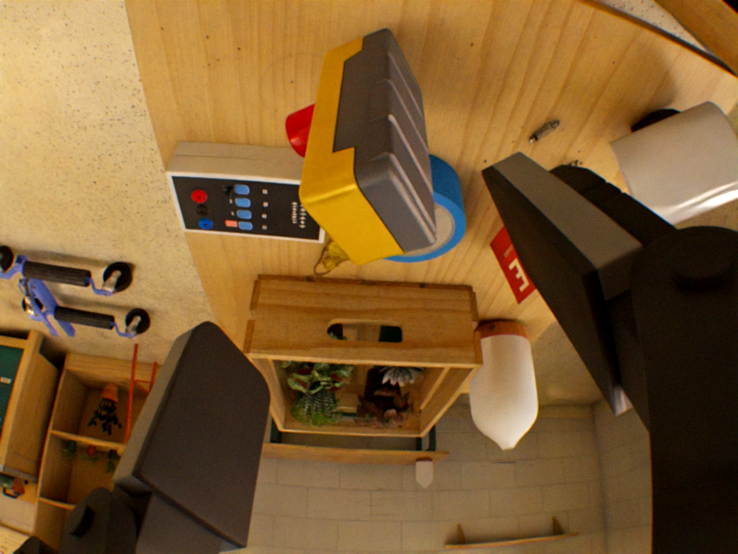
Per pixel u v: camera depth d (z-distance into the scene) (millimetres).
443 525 2581
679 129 254
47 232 1387
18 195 1198
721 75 257
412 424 825
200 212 378
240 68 297
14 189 1170
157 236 1430
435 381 717
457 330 521
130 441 56
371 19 265
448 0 249
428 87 313
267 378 612
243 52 285
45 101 895
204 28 264
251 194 363
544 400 2979
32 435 2062
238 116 338
